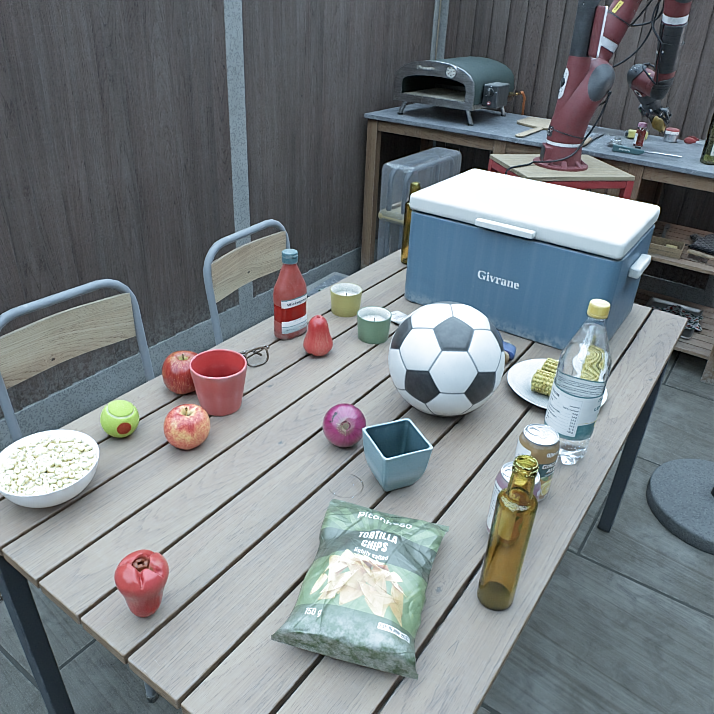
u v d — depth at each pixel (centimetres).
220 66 241.2
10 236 195.5
